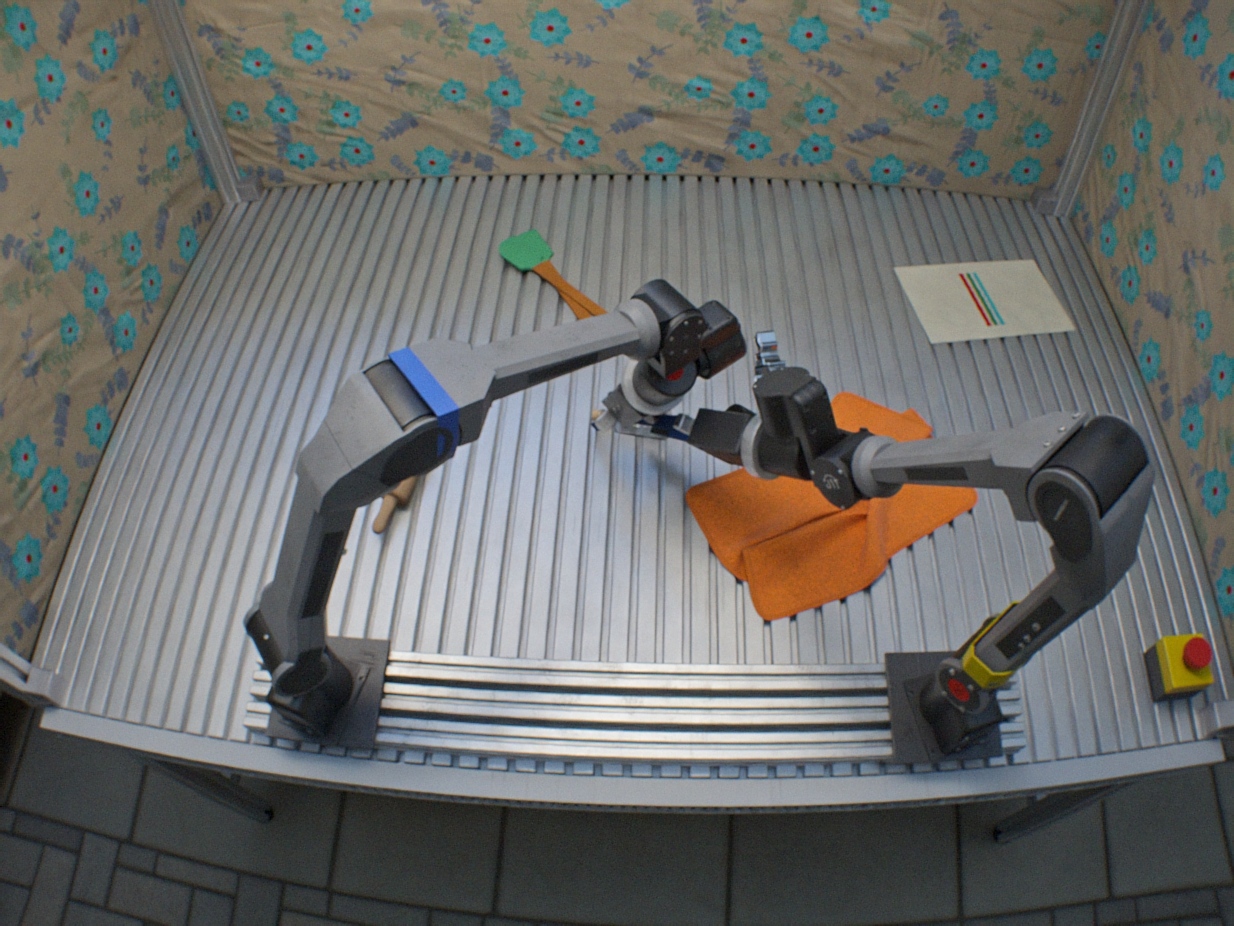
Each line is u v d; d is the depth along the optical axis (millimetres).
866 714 838
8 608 869
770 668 873
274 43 1187
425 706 855
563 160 1396
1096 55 1111
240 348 1207
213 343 1228
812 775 832
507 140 1363
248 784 1574
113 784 1553
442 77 1257
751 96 1269
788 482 1042
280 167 1404
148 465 1082
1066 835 1456
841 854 1483
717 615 945
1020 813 1366
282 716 804
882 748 815
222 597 963
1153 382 1104
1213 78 869
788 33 1166
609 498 1051
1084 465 485
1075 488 481
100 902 1394
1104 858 1416
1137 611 917
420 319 1223
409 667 882
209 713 885
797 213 1348
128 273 1137
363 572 983
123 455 1093
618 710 856
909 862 1461
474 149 1379
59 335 975
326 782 852
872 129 1301
